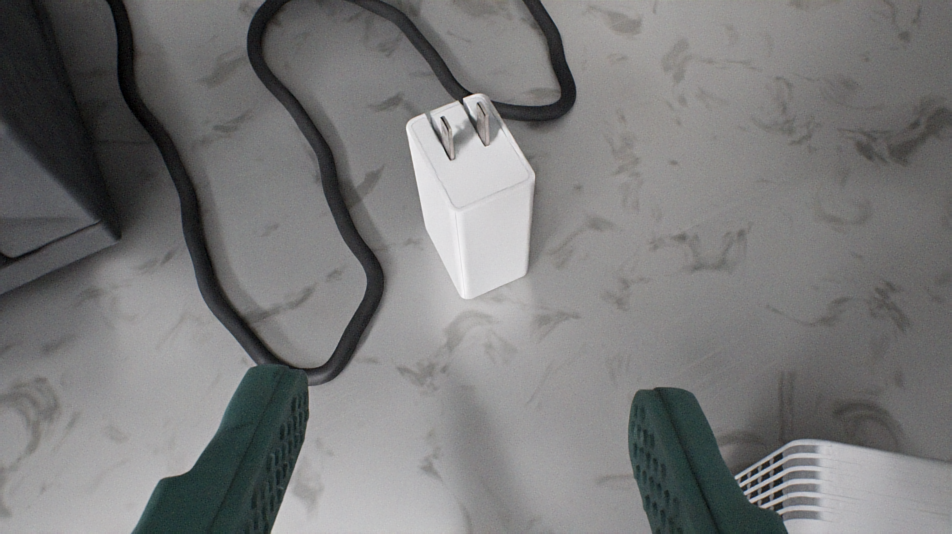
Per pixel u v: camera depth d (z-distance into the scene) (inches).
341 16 14.24
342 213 11.85
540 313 11.19
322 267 11.72
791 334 10.87
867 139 12.41
